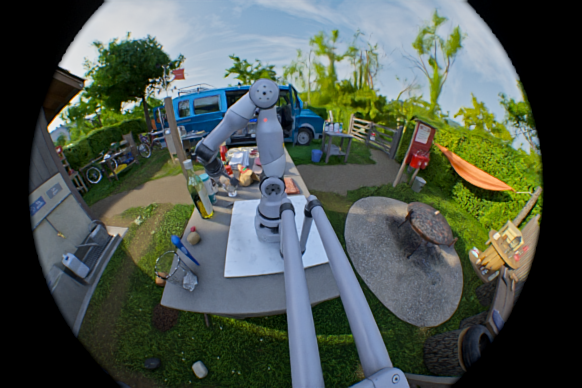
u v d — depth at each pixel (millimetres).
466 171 1339
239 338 583
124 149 2485
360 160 3589
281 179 345
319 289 314
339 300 853
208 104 3932
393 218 1635
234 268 348
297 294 75
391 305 716
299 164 3082
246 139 3810
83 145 1521
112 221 1172
